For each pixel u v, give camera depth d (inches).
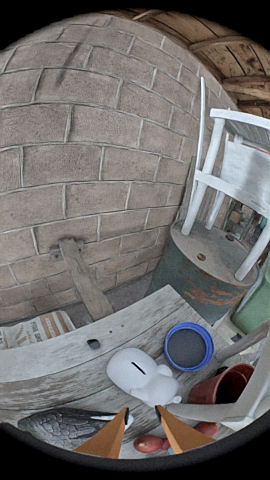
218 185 19.13
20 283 29.04
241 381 7.17
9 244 23.03
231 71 18.46
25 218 23.10
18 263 26.42
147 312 18.88
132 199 37.28
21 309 32.90
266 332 7.98
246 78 17.50
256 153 13.77
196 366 12.22
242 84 21.67
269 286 20.89
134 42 8.65
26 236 25.06
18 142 14.70
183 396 9.03
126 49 10.16
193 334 16.45
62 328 30.84
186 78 20.49
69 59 8.18
